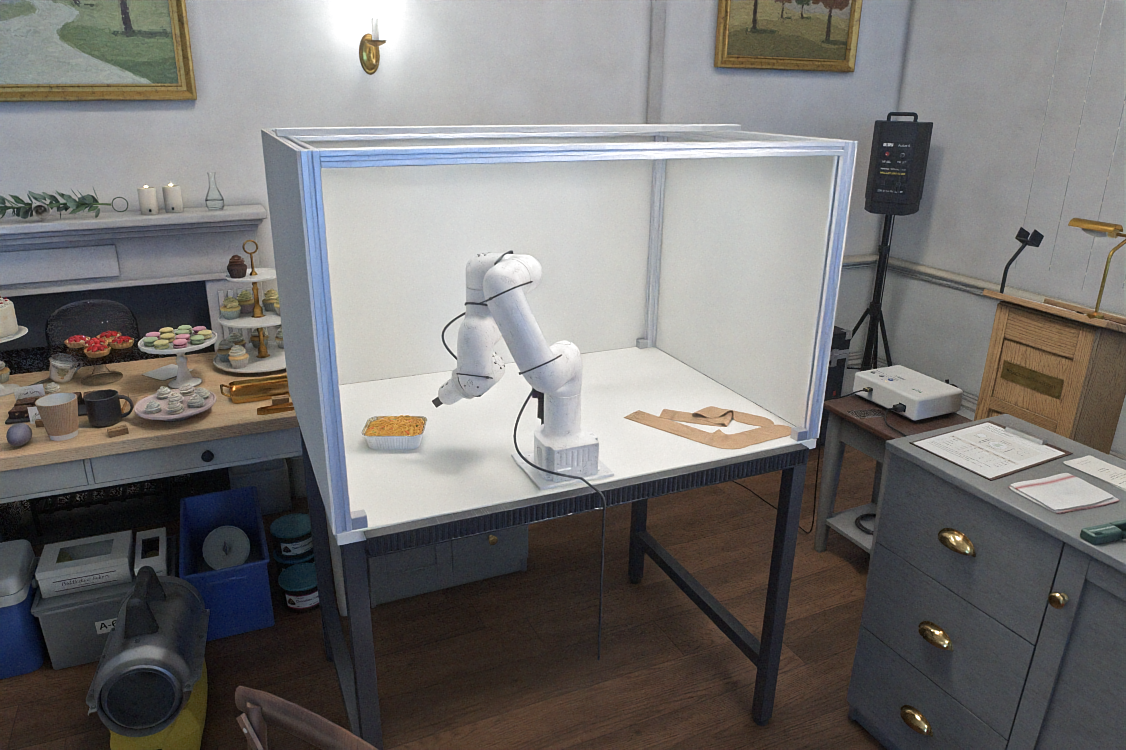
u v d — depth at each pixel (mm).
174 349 2404
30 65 2543
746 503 3411
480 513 1555
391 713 2233
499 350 2381
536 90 3303
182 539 2607
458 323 2300
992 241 3726
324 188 2030
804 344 1902
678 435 1908
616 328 2523
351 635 1566
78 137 2685
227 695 2287
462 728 2184
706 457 1798
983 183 3728
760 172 1971
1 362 2546
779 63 3705
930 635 1861
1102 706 1515
